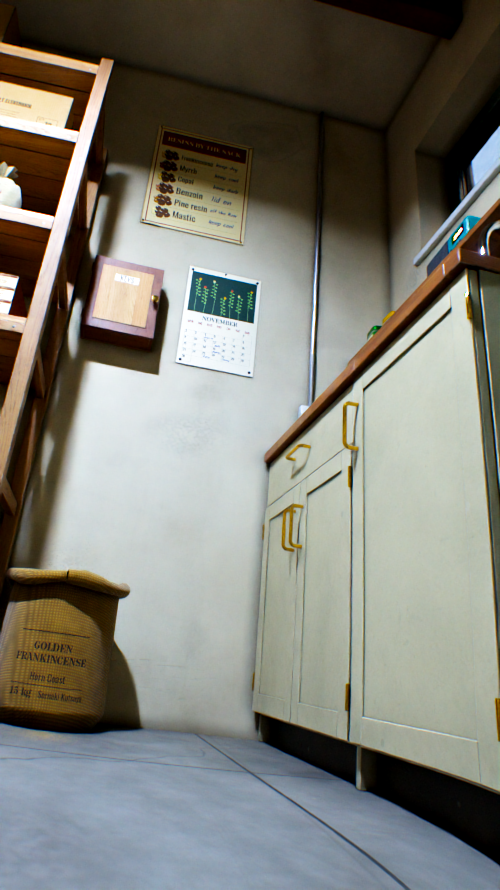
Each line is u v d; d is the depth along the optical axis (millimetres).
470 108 2218
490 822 774
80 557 1790
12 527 1739
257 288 2304
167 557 1842
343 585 1237
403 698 939
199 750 1343
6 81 2059
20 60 1944
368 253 2496
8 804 672
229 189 2474
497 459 849
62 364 2023
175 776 988
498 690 720
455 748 778
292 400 2149
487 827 779
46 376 1943
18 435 1897
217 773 1068
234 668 1756
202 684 1721
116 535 1837
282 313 2290
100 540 1821
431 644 892
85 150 1822
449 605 866
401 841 737
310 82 2627
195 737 1585
